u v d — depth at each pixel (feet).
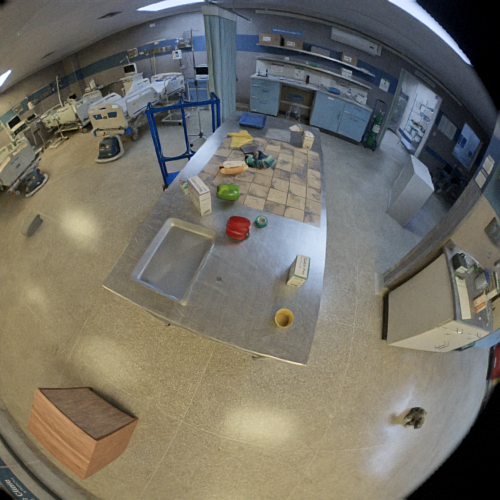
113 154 9.081
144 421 3.334
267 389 3.707
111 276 2.344
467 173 4.709
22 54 3.027
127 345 4.434
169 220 2.643
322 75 7.966
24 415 2.671
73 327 4.652
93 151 10.268
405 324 3.019
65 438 1.598
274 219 2.689
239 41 8.029
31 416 1.665
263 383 3.801
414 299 2.977
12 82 6.390
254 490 2.019
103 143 8.786
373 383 3.212
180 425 3.308
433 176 7.918
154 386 3.867
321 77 8.123
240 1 4.919
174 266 2.370
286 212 2.744
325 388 3.486
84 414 2.325
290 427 3.064
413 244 5.399
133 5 3.902
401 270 3.704
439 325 1.825
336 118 8.773
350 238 5.780
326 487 1.548
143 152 9.281
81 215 7.098
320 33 5.447
